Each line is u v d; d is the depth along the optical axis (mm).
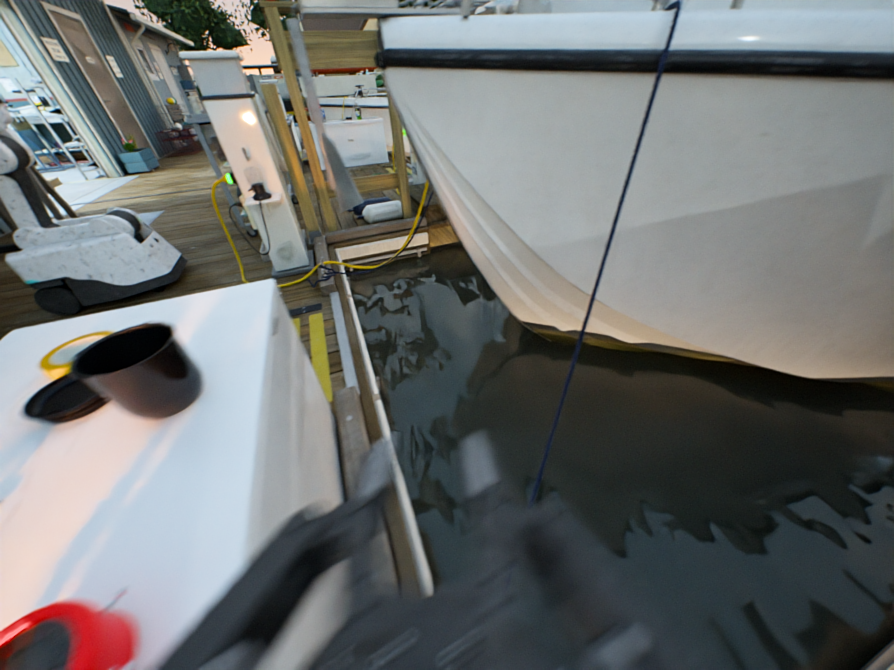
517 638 75
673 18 650
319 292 1925
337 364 1413
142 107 6529
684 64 682
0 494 383
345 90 7273
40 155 6851
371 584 85
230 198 2483
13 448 434
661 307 1272
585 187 996
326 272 1973
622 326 1527
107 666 238
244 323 646
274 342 647
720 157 829
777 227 953
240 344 592
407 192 2602
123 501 369
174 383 437
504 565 91
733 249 1040
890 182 795
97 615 249
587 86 781
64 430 454
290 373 705
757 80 682
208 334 622
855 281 1051
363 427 1066
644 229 1052
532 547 113
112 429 451
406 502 963
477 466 137
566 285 1362
